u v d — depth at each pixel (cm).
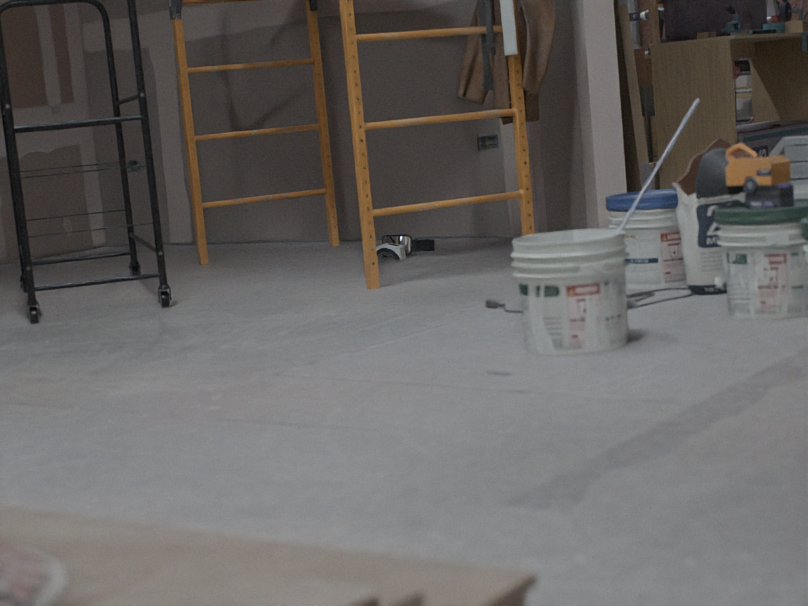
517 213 705.9
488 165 711.6
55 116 853.3
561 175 649.0
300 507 256.2
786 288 402.3
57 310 582.7
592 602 195.3
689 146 765.2
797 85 850.3
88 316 554.1
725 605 189.7
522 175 583.2
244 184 809.3
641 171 624.3
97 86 867.1
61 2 649.9
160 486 280.6
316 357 412.6
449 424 311.1
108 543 215.6
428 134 729.9
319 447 300.9
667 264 485.0
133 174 860.7
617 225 491.6
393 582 185.9
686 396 316.7
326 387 366.0
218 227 826.4
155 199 551.2
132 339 482.1
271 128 730.5
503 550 221.3
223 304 552.5
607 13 590.8
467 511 244.1
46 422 354.4
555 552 218.0
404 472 273.9
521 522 234.9
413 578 186.7
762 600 190.2
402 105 736.6
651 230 483.4
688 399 313.5
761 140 767.8
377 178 753.4
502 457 278.4
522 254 381.5
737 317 412.1
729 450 267.9
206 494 271.3
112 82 658.8
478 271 582.3
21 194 538.5
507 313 462.0
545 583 204.6
